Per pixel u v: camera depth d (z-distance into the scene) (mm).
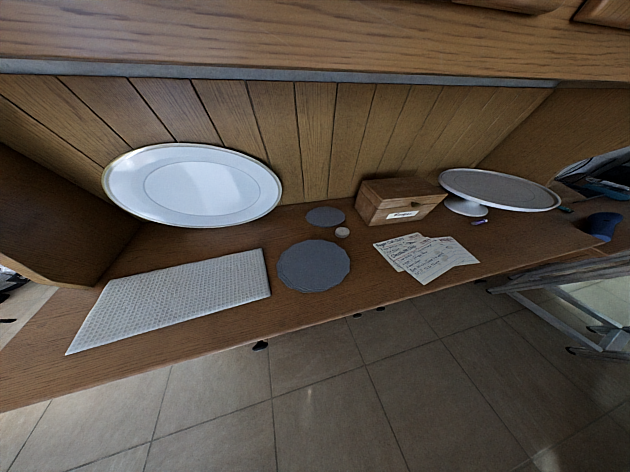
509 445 593
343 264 342
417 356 786
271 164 383
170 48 66
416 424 627
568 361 780
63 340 239
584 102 362
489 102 378
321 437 600
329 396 680
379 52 82
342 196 554
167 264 343
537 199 397
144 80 224
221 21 63
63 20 56
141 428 610
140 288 297
